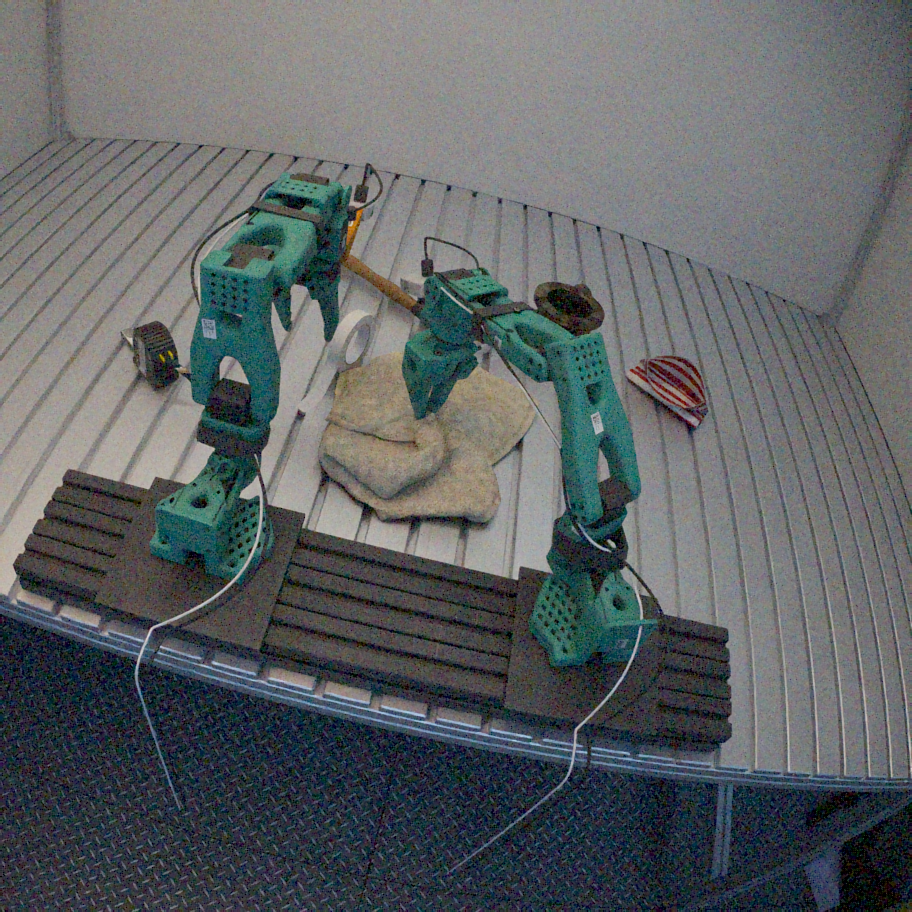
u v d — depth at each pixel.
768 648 0.661
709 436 0.873
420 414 0.742
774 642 0.666
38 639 1.573
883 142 0.827
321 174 1.246
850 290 1.089
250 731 1.486
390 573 0.647
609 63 0.978
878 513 0.818
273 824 1.355
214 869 1.281
